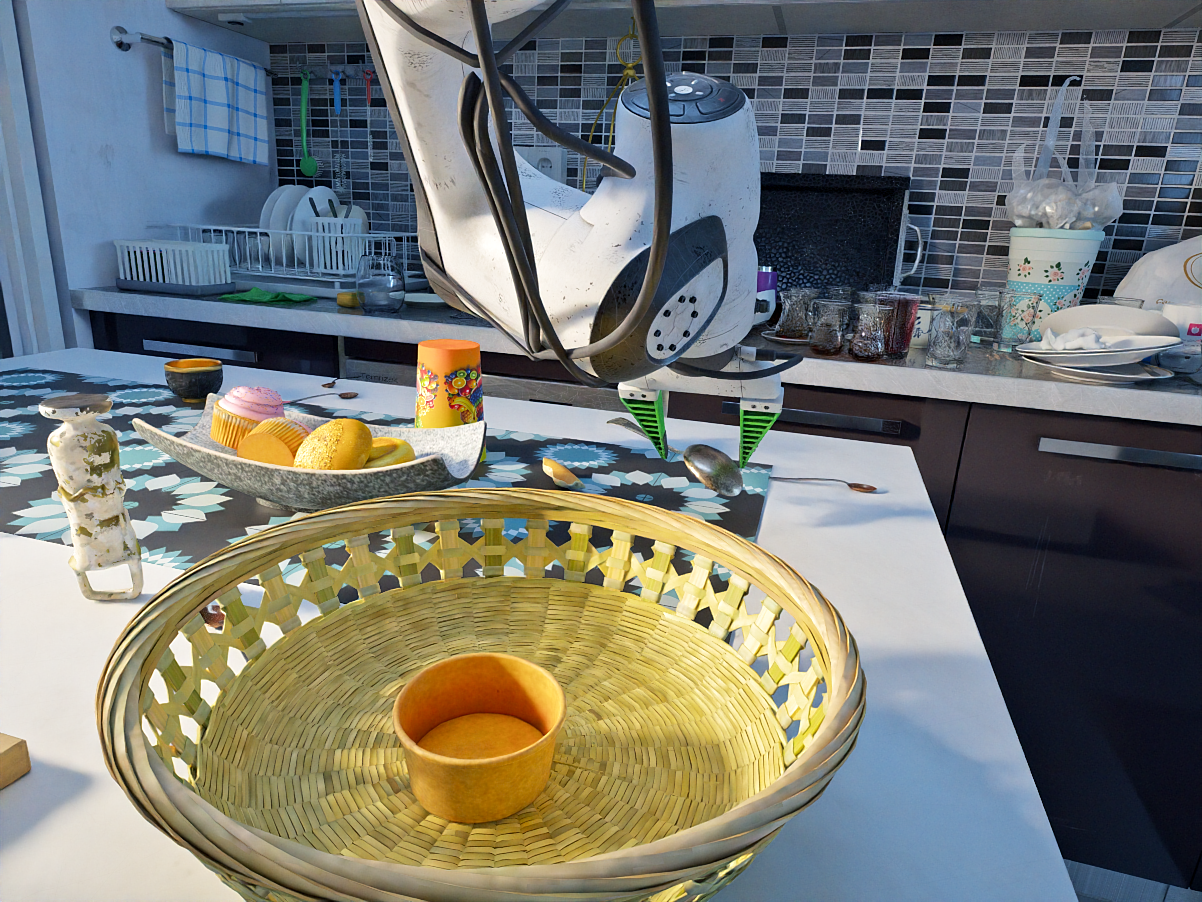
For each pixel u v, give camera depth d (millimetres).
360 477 600
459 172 422
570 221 417
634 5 198
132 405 990
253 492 635
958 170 1581
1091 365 1089
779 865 327
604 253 401
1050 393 1058
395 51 344
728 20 1523
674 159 404
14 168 1420
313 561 410
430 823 304
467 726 350
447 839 296
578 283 404
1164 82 1443
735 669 386
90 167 1542
